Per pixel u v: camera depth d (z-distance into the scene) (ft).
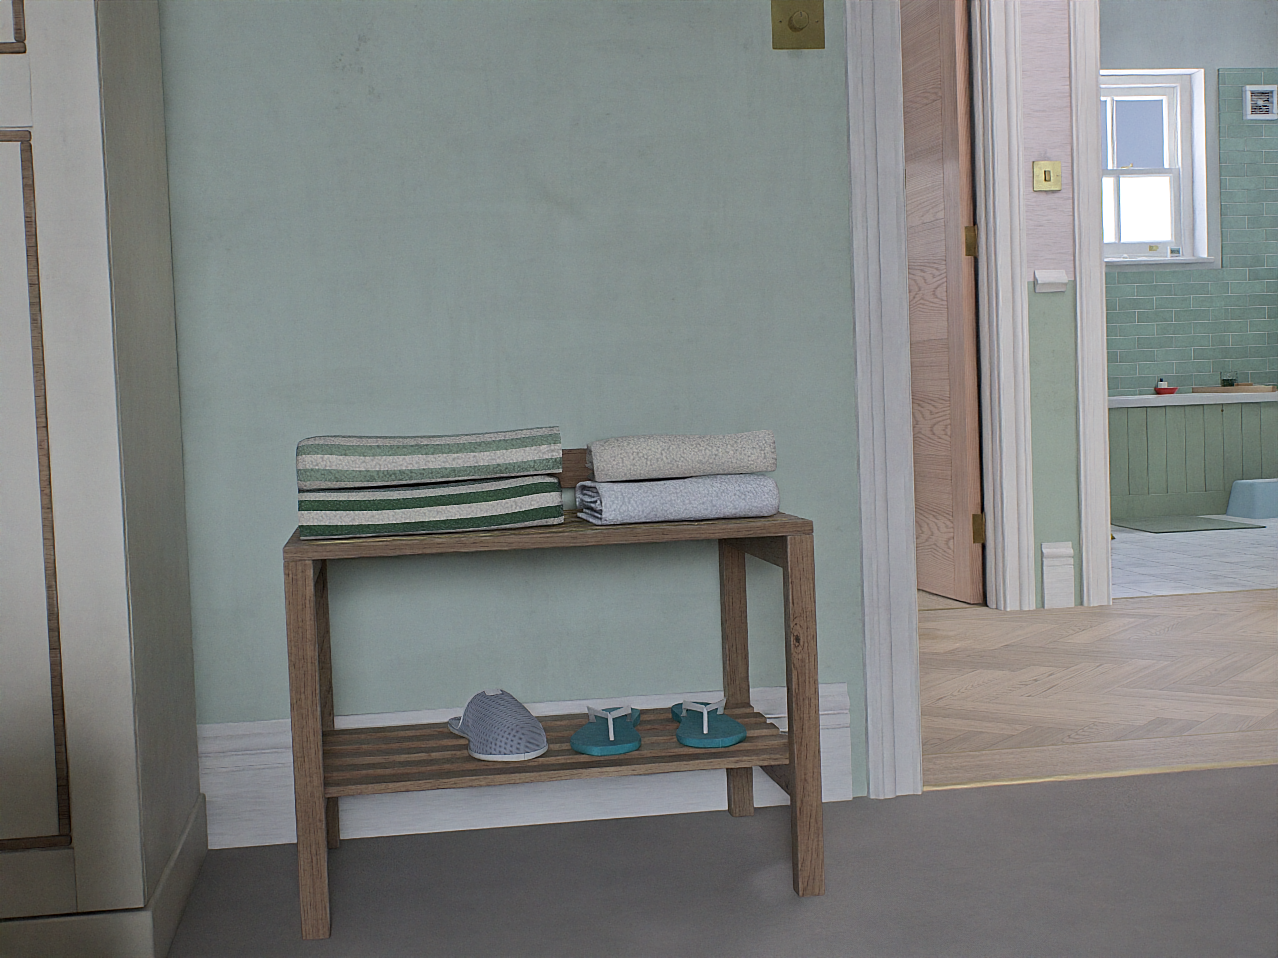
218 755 8.281
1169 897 6.945
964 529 16.170
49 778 6.277
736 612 8.450
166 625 7.294
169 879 6.838
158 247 7.611
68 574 6.226
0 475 6.197
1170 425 25.048
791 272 8.653
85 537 6.229
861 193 8.603
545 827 8.452
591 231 8.483
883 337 8.703
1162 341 27.493
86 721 6.262
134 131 7.011
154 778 6.729
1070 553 15.733
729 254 8.598
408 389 8.379
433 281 8.372
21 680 6.244
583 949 6.573
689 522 7.219
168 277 7.924
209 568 8.271
